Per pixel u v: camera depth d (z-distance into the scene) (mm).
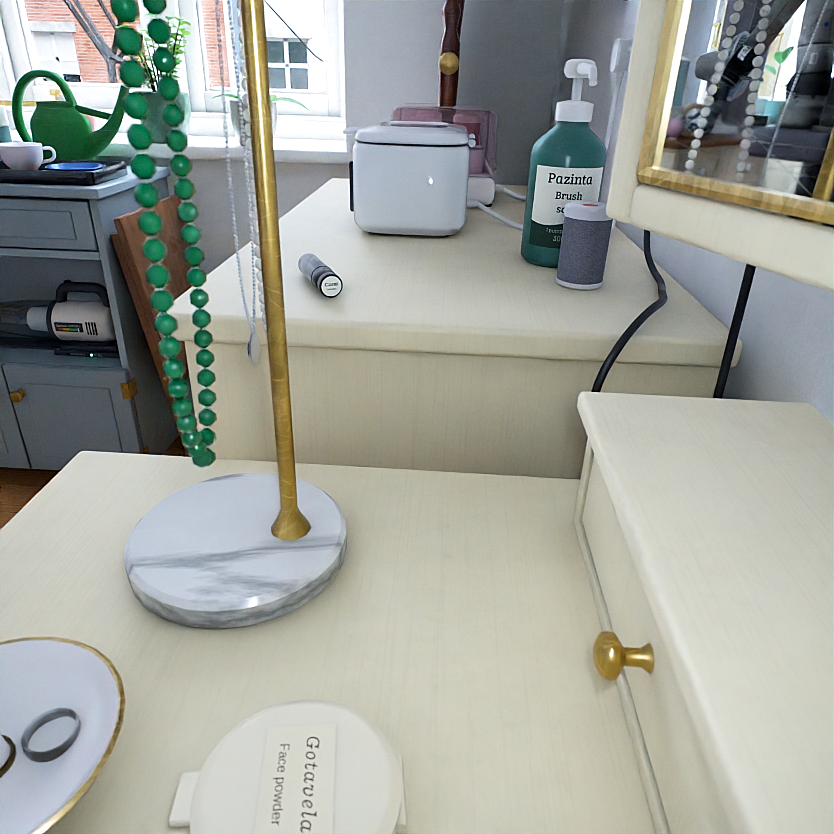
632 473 278
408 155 659
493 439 504
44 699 259
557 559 355
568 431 496
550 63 1494
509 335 451
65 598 319
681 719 210
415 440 509
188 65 1849
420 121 777
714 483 273
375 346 462
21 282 1894
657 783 229
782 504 260
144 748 249
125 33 158
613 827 227
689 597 211
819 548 236
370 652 294
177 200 1623
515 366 474
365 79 1535
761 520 250
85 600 318
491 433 502
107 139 1527
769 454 295
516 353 457
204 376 232
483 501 402
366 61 1517
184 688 274
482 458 513
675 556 229
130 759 245
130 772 241
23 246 1383
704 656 189
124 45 159
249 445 521
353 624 309
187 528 343
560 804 234
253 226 327
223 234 1789
